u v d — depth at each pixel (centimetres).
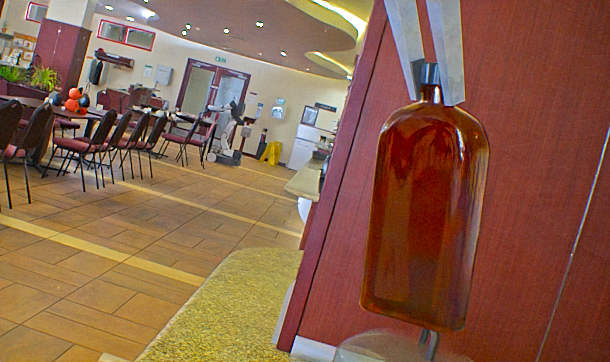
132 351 377.2
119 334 396.8
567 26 136.5
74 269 496.6
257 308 176.0
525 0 137.5
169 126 2100.4
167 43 2085.9
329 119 2030.7
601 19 135.4
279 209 1106.5
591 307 139.2
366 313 146.2
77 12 1301.5
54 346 354.3
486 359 143.1
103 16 2109.3
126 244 612.4
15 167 836.6
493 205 141.0
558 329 140.5
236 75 2070.0
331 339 147.6
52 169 875.6
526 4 137.5
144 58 2098.8
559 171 138.6
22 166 856.9
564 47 136.9
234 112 1576.4
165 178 1104.6
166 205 863.4
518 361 142.1
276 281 210.0
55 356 342.6
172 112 1560.3
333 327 147.4
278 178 1631.0
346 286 146.5
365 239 145.3
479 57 139.6
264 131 2048.1
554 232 139.5
